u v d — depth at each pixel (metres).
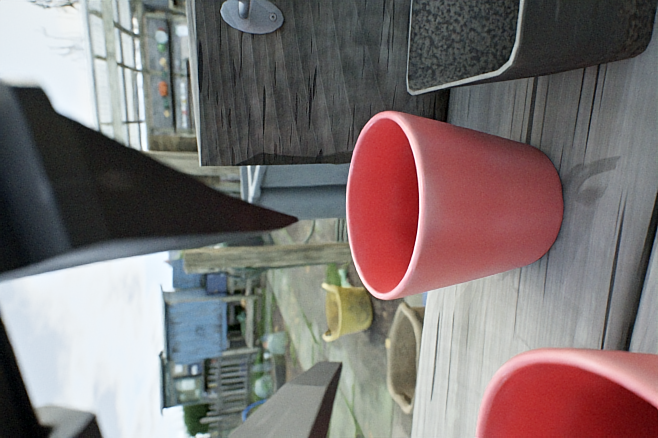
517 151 0.232
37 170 0.064
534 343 0.262
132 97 7.188
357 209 0.293
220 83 0.288
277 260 2.317
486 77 0.177
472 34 0.243
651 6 0.189
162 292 7.456
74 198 0.066
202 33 0.277
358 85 0.315
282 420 0.121
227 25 0.280
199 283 7.887
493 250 0.219
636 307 0.211
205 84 0.285
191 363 8.360
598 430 0.163
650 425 0.166
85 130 0.070
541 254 0.245
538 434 0.159
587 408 0.158
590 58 0.185
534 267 0.260
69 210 0.065
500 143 0.231
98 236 0.067
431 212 0.193
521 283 0.273
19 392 0.078
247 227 0.108
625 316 0.212
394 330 1.560
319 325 3.953
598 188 0.217
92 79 5.901
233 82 0.290
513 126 0.273
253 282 7.866
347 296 2.660
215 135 0.296
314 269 4.079
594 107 0.218
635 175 0.201
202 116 0.290
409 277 0.206
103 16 5.901
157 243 0.087
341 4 0.297
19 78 0.066
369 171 0.286
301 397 0.128
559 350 0.123
